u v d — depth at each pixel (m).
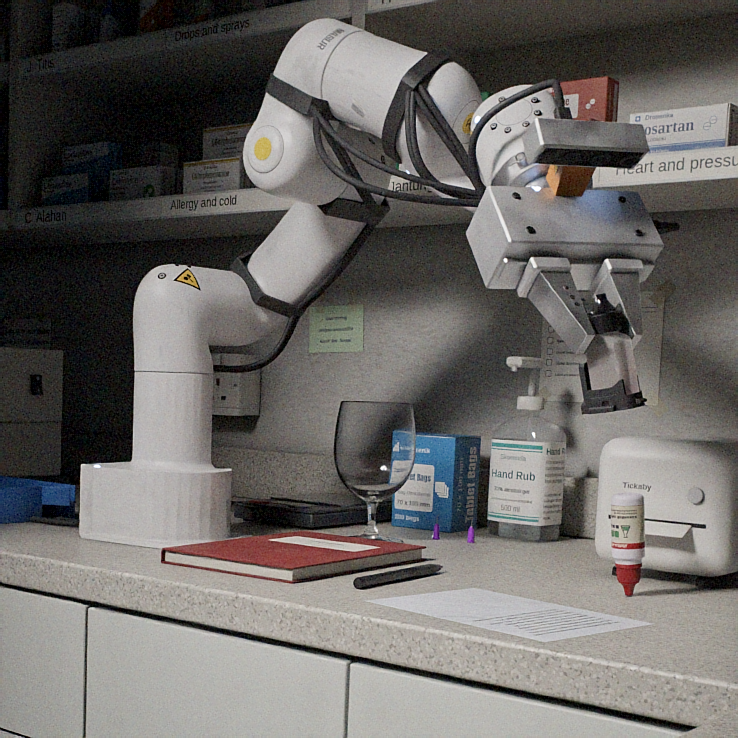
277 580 1.064
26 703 1.179
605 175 1.189
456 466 1.452
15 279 2.093
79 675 1.129
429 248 1.580
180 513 1.249
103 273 1.958
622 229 0.958
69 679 1.138
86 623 1.123
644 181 1.166
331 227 1.273
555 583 1.110
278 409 1.750
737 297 1.341
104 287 1.958
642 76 1.384
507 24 1.392
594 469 1.456
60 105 1.779
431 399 1.591
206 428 1.282
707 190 1.226
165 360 1.253
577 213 0.956
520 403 1.405
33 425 1.763
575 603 1.011
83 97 1.810
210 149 1.568
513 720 0.850
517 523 1.399
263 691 0.991
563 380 1.473
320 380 1.701
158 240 1.878
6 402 1.724
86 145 1.710
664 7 1.309
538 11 1.339
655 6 1.307
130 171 1.615
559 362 1.475
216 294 1.276
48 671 1.156
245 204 1.473
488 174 1.008
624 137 0.934
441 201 1.034
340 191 1.200
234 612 1.003
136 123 1.882
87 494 1.300
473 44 1.479
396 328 1.618
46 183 1.719
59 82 1.753
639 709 0.790
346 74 1.090
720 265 1.350
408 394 1.612
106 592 1.097
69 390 2.023
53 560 1.142
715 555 1.092
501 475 1.411
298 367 1.723
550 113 0.996
